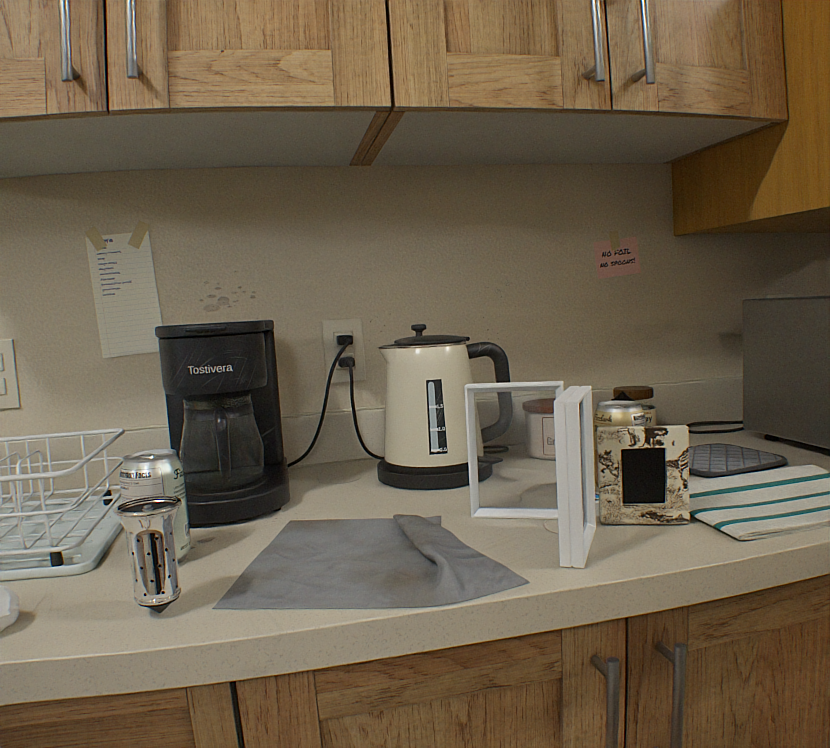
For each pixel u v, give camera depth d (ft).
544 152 3.629
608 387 4.131
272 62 2.558
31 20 2.372
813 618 2.328
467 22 2.729
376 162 3.637
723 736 2.325
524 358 4.019
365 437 3.793
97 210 3.433
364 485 3.247
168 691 1.854
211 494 2.785
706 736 2.307
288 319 3.696
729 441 3.754
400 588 2.011
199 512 2.698
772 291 4.349
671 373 4.241
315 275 3.705
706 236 4.204
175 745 1.897
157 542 1.853
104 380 3.521
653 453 2.437
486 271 3.916
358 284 3.761
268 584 2.086
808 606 2.317
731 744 2.338
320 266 3.706
